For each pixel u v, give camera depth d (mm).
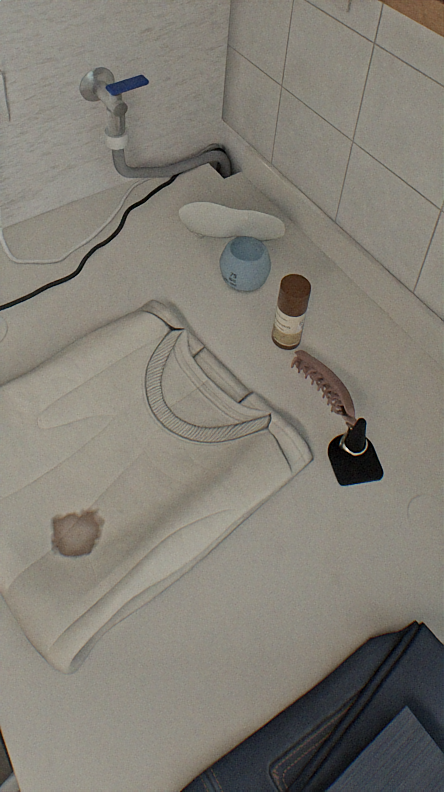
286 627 685
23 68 971
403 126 856
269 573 723
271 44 1040
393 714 609
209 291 1011
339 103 947
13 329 956
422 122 827
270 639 678
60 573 686
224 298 1001
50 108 1031
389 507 776
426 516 769
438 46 773
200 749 613
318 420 856
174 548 697
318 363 888
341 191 1001
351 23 881
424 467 811
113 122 1013
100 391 859
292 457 801
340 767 581
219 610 696
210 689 646
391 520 765
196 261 1055
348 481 788
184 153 1236
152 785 594
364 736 599
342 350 935
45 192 1114
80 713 632
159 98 1134
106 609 649
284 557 735
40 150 1064
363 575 722
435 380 901
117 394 859
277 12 1005
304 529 757
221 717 631
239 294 1007
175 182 1194
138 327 920
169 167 1147
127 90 993
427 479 800
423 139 834
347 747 593
